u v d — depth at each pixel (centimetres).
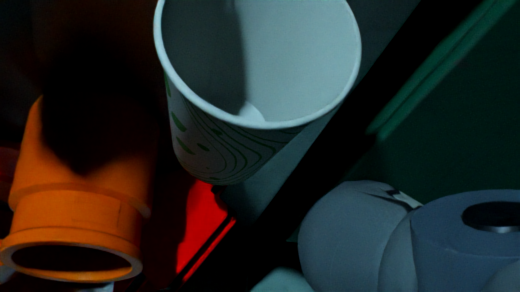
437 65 28.6
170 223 38.5
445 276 5.6
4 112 33.8
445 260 5.5
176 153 29.8
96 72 30.4
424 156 35.0
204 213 37.7
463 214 6.1
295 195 56.7
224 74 30.2
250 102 31.9
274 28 26.5
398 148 34.1
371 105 37.0
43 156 29.2
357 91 39.5
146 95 32.3
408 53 33.0
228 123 20.1
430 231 5.9
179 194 39.3
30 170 29.1
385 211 6.8
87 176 28.6
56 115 30.3
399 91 33.4
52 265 32.4
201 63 28.6
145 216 31.7
